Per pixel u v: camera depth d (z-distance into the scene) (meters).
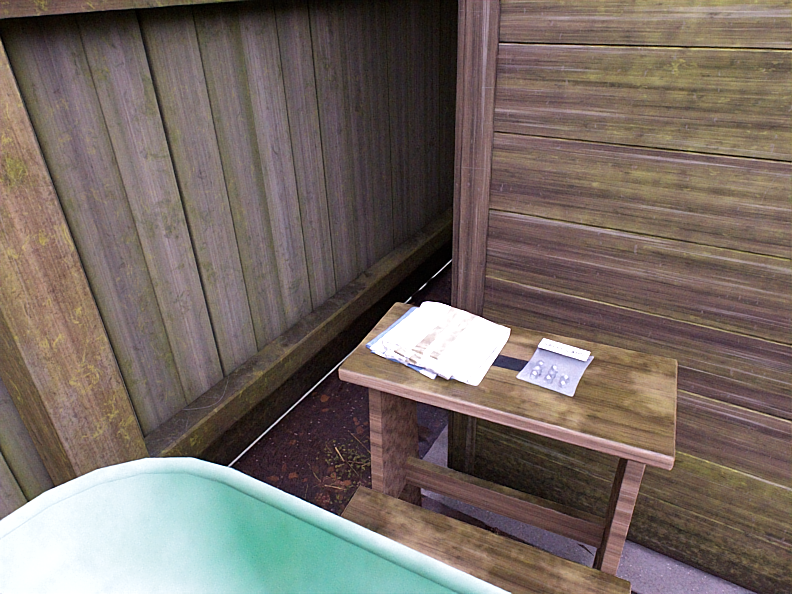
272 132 1.111
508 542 0.768
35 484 0.848
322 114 1.233
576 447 0.982
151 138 0.879
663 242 0.746
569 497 1.045
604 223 0.775
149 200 0.904
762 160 0.646
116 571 0.454
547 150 0.770
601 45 0.680
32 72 0.712
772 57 0.598
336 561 0.423
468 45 0.748
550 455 1.022
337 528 0.425
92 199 0.819
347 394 1.435
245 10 0.983
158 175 0.906
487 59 0.744
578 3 0.670
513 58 0.738
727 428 0.818
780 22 0.582
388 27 1.377
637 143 0.706
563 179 0.777
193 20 0.897
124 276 0.895
